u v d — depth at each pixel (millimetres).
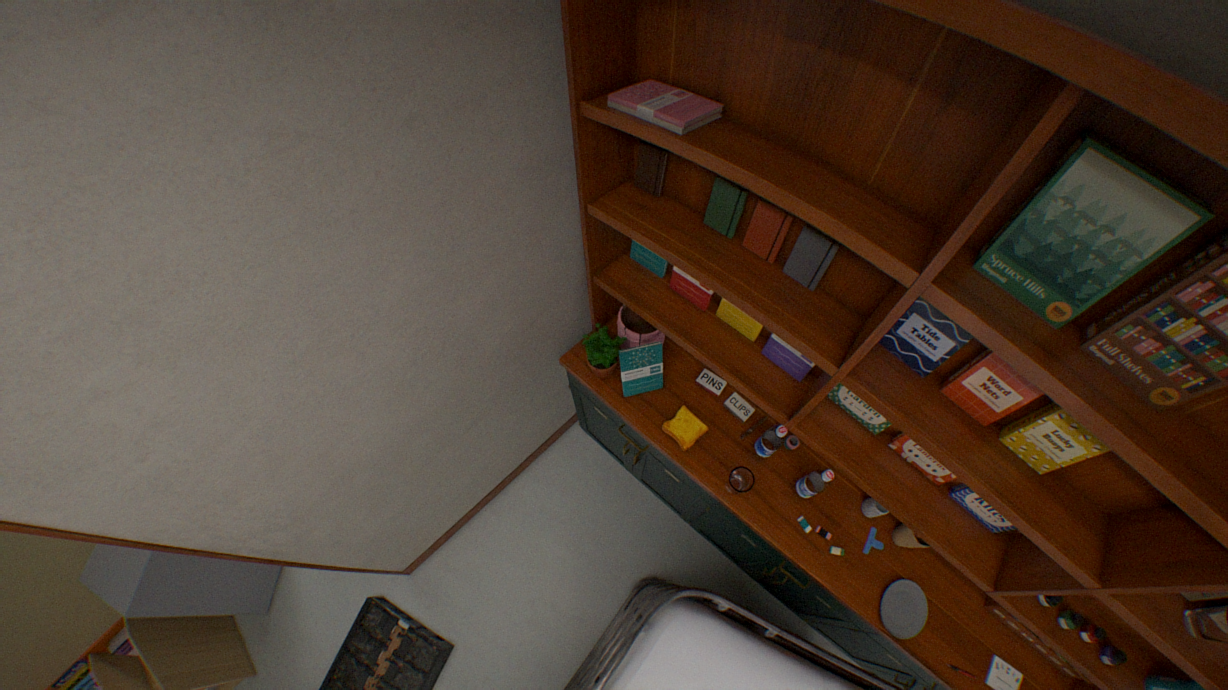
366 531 1304
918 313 665
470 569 1865
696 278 913
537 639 1686
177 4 263
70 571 1211
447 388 1218
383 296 822
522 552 1920
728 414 1375
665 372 1468
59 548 1198
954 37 364
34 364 312
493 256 1025
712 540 1801
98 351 382
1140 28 221
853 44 471
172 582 1126
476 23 568
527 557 1907
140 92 285
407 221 754
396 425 1120
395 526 1453
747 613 783
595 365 1394
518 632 1702
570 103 770
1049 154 363
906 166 544
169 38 277
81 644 1129
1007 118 379
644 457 1624
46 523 388
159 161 344
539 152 905
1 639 813
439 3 498
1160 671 532
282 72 403
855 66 494
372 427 1037
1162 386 344
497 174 857
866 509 1140
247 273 538
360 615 1576
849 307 844
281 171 492
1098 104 285
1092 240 346
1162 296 303
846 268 784
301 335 699
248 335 598
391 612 1616
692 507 1616
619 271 1304
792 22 511
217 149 396
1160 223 272
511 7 589
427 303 944
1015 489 596
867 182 621
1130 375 378
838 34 476
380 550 1466
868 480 919
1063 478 594
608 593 1811
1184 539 365
